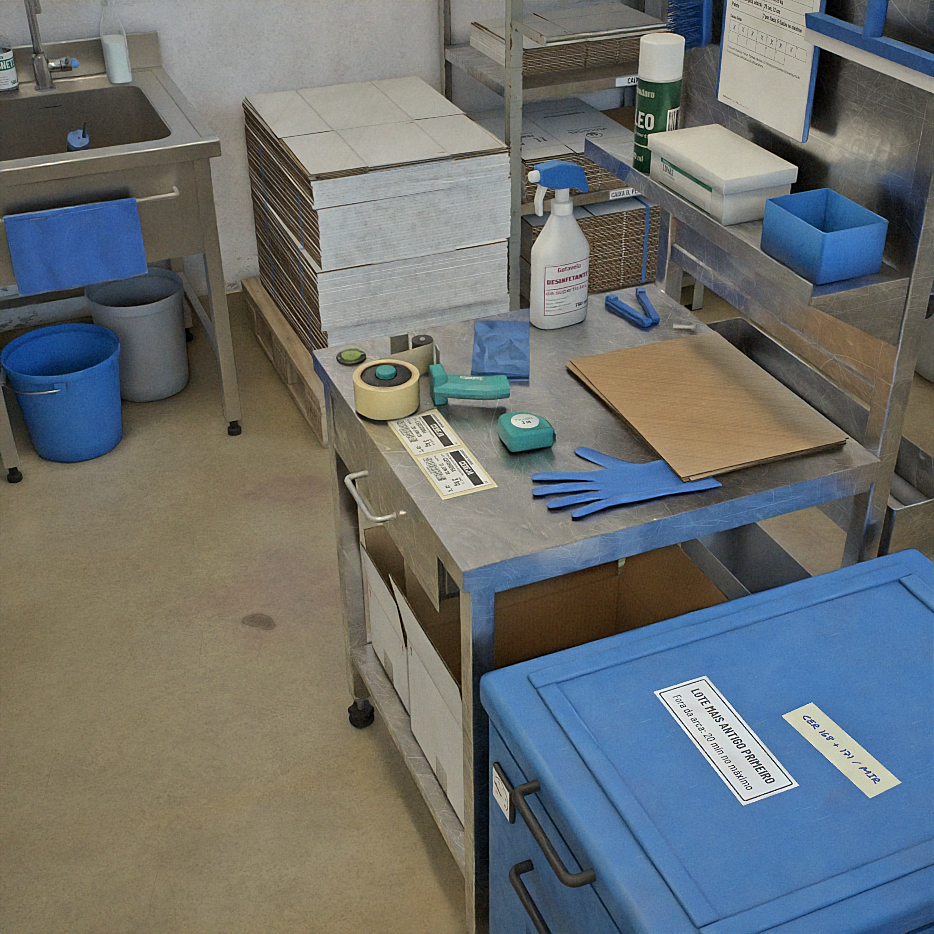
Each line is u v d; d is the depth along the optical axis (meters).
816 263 1.590
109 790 2.327
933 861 1.354
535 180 1.968
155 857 2.197
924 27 1.520
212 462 3.254
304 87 3.658
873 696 1.571
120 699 2.527
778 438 1.792
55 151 3.314
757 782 1.454
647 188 1.884
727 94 1.882
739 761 1.482
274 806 2.290
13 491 3.153
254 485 3.164
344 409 1.933
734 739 1.511
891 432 1.748
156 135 3.182
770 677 1.601
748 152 1.813
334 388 1.963
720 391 1.905
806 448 1.769
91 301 3.366
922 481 1.982
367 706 2.459
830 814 1.414
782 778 1.459
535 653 2.185
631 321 2.124
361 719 2.456
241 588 2.819
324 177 2.996
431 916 2.089
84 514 3.066
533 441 1.775
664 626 1.686
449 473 1.740
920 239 1.590
